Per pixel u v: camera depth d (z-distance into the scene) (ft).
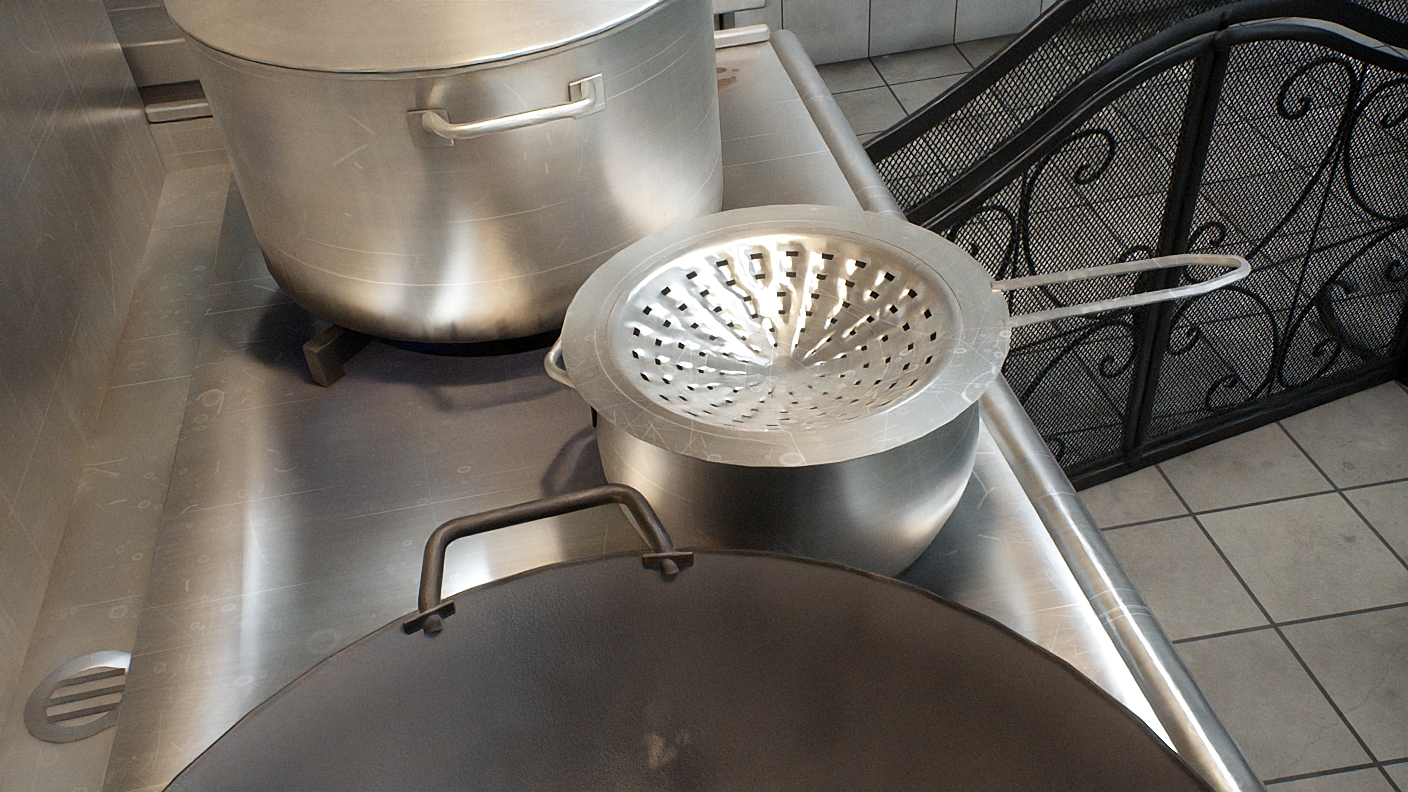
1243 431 6.220
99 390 3.026
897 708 1.692
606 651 1.775
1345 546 5.644
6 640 2.382
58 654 2.442
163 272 3.458
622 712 1.763
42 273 2.827
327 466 2.570
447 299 2.590
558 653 1.769
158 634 2.259
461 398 2.710
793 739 1.729
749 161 3.417
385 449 2.598
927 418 1.914
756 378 2.194
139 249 3.501
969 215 4.735
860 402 2.053
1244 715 5.016
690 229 2.377
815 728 1.725
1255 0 4.676
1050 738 1.585
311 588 2.314
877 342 2.195
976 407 2.163
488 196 2.449
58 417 2.770
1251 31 4.756
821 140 3.477
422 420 2.662
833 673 1.731
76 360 2.923
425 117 2.297
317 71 2.294
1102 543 2.257
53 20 3.203
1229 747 1.929
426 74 2.273
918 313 2.187
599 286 2.251
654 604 1.781
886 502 2.001
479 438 2.604
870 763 1.691
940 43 9.784
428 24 2.330
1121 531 5.786
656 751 1.750
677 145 2.648
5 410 2.531
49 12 3.188
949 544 2.285
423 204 2.451
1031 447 2.446
